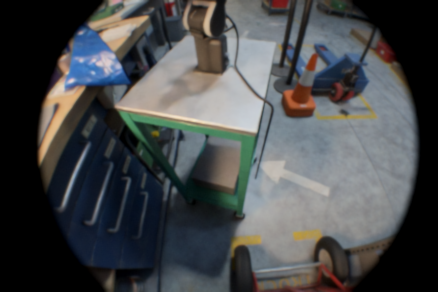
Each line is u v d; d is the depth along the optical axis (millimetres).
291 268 745
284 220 1009
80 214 368
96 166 447
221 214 1044
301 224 989
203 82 436
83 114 366
